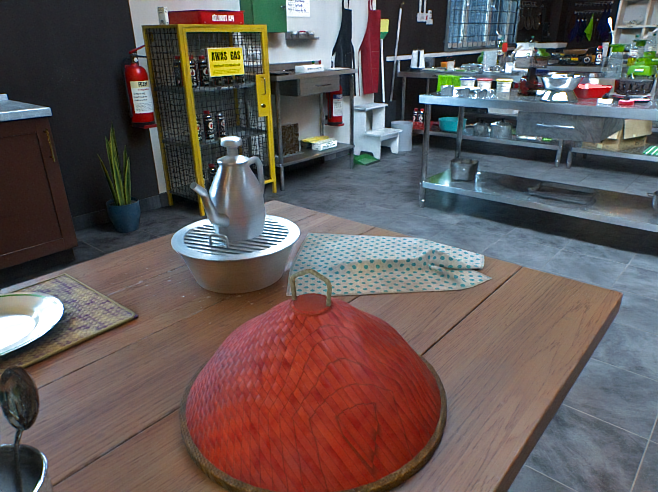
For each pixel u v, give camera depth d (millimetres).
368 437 520
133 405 640
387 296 895
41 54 2937
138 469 546
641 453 1525
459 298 884
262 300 888
